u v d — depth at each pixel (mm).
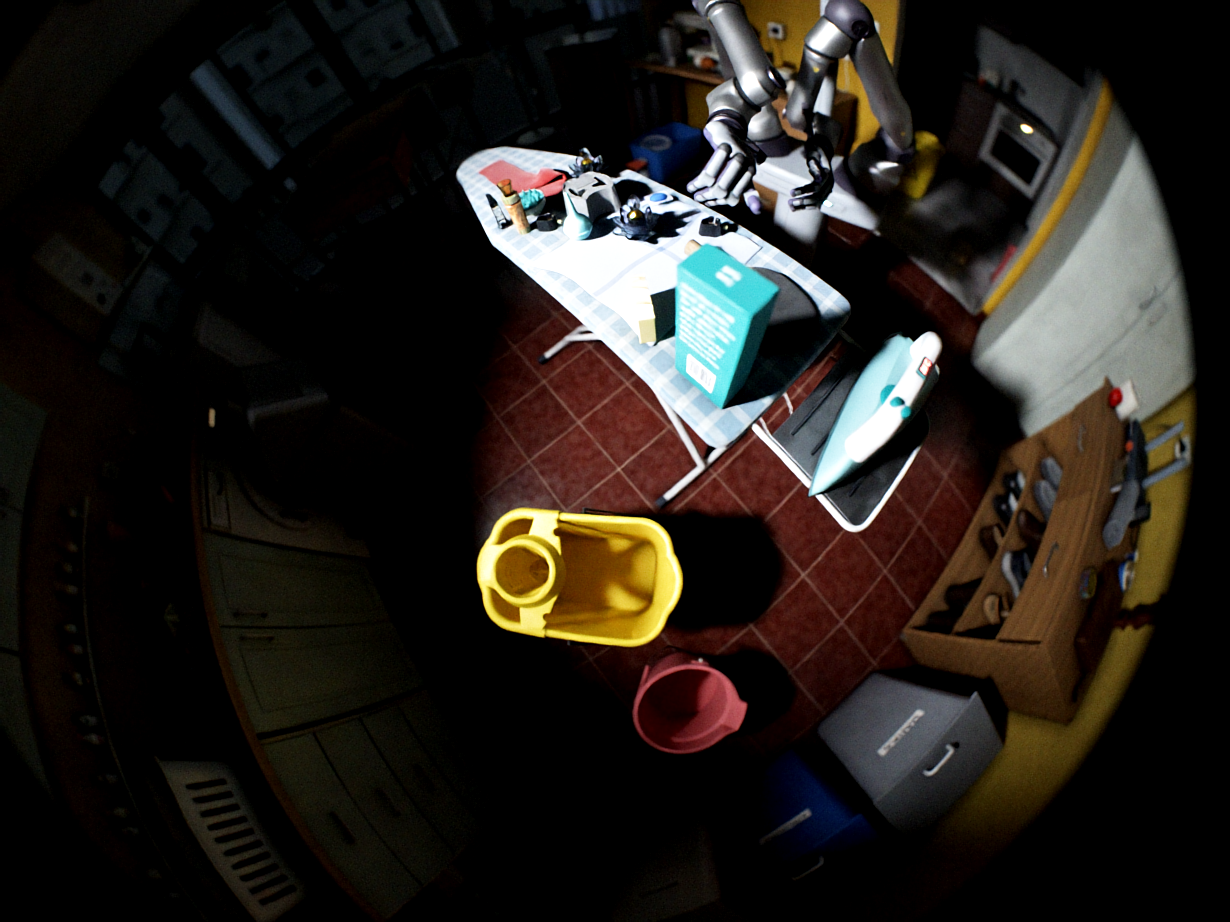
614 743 923
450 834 536
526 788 891
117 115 649
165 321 1500
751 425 460
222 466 947
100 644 358
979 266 1119
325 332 2288
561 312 1742
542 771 919
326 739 578
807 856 224
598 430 1447
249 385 930
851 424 363
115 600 521
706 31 1287
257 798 306
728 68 565
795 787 505
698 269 322
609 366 1552
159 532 738
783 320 483
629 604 1130
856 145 1162
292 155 1849
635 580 1160
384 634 1140
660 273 592
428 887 398
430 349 1887
